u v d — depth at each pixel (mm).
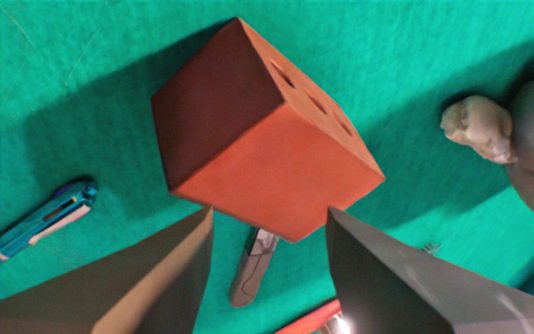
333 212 126
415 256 90
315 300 412
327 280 384
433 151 283
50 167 194
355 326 106
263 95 143
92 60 162
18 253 231
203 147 149
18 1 135
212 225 135
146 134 198
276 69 168
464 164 309
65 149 189
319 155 162
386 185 296
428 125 260
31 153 184
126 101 181
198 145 151
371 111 234
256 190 166
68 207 200
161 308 89
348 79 212
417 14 193
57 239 233
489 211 392
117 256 89
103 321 63
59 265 251
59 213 201
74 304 67
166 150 161
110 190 218
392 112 240
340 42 193
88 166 201
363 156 184
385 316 87
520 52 235
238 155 148
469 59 227
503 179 351
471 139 234
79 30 151
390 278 84
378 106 233
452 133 240
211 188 157
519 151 241
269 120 140
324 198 185
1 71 151
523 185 251
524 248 530
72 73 163
